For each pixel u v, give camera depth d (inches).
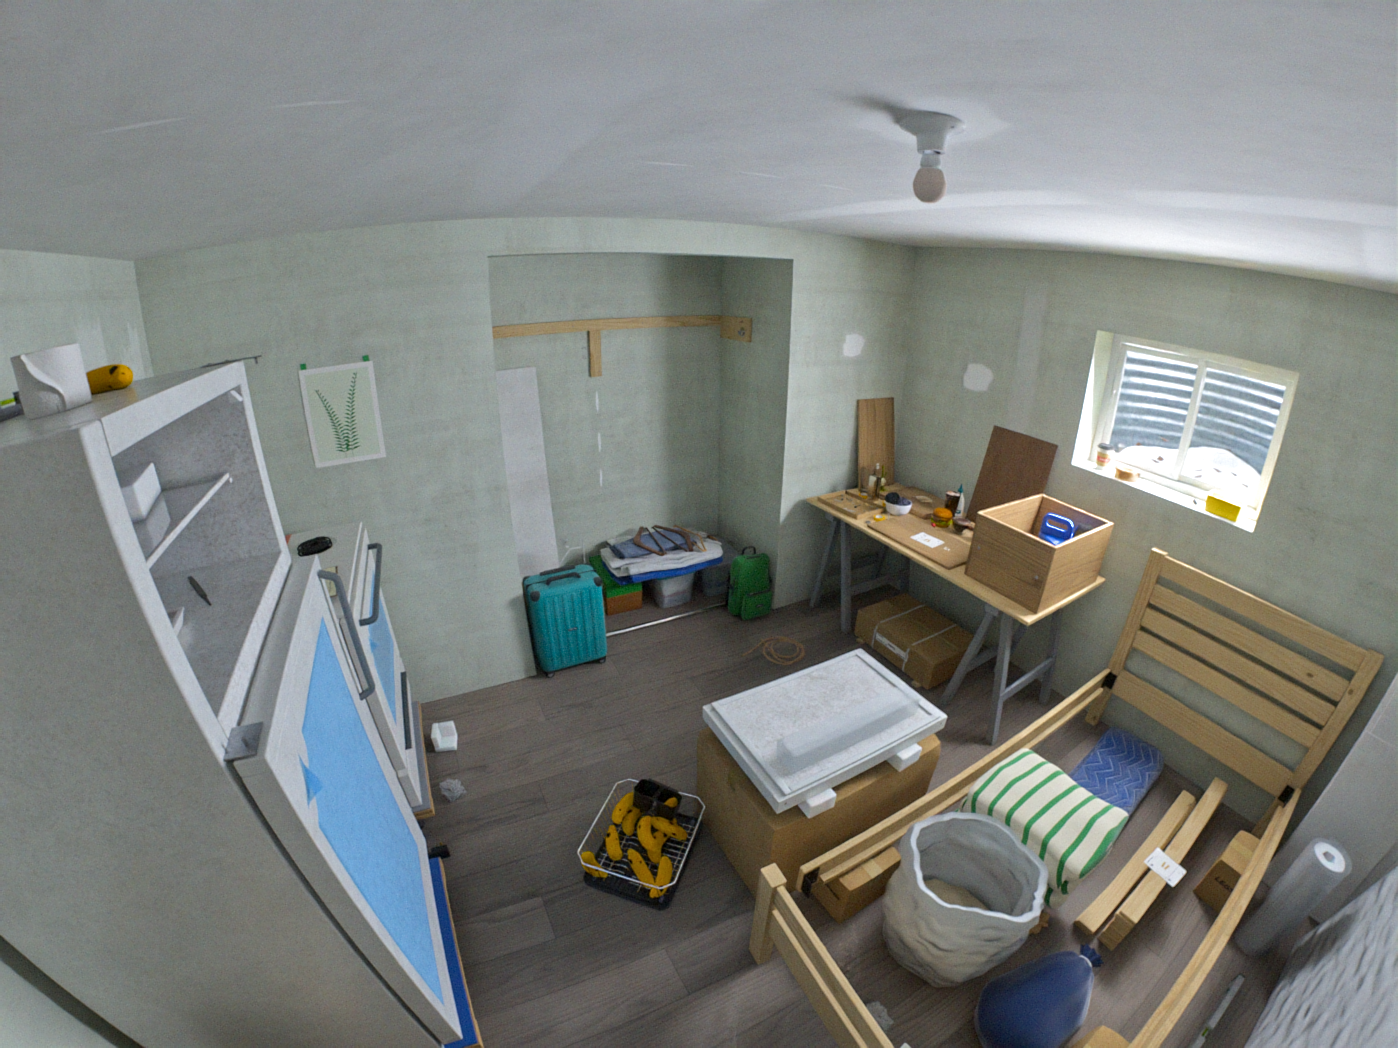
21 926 19.04
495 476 94.75
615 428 132.79
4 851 17.83
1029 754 69.43
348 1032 35.54
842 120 32.69
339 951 31.92
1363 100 12.10
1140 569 86.18
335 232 68.32
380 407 81.31
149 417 22.24
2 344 30.46
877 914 65.65
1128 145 27.10
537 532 126.96
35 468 15.39
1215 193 31.40
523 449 120.98
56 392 21.36
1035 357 98.05
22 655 16.84
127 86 14.70
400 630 96.14
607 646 123.65
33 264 33.99
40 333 36.04
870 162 43.91
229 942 27.24
